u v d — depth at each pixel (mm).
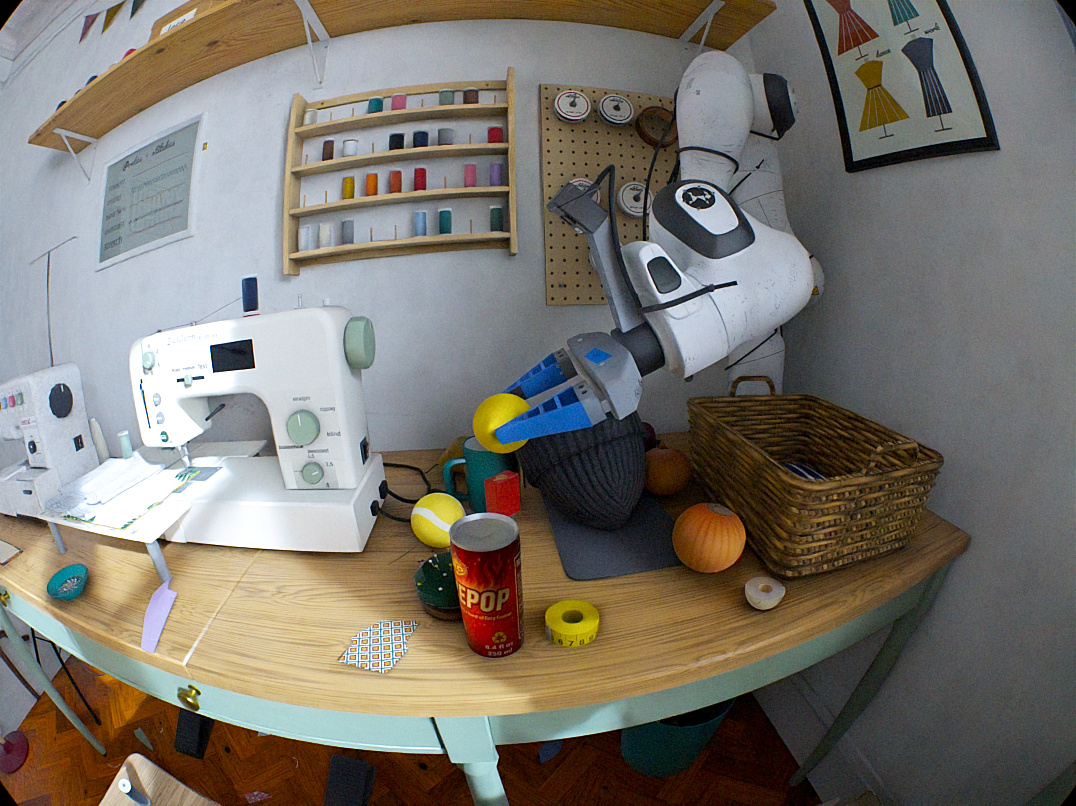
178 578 359
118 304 670
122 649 229
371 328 494
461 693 279
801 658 363
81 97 300
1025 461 276
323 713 292
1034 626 192
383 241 708
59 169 480
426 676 295
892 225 501
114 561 347
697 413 599
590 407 313
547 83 711
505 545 295
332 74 638
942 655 364
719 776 665
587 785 702
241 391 435
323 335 433
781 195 603
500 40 670
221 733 668
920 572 336
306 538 448
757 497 422
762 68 706
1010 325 296
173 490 431
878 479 332
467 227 775
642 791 667
